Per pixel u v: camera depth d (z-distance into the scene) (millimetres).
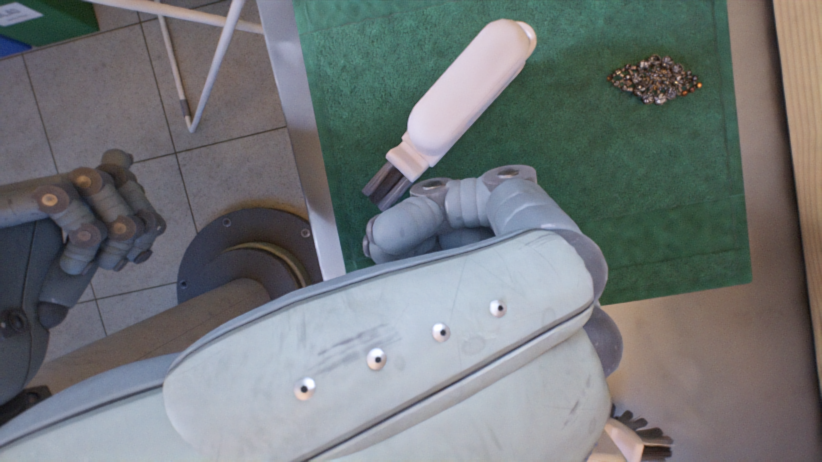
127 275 1247
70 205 180
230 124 1178
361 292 52
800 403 315
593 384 67
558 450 63
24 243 201
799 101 277
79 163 1217
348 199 313
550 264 58
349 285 54
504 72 210
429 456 52
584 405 65
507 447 57
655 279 307
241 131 1178
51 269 218
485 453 55
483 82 210
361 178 311
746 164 297
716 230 300
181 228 1221
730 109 290
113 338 627
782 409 316
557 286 57
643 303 313
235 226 1162
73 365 536
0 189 183
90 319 1271
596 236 306
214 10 1144
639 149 297
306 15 300
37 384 484
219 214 1209
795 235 301
